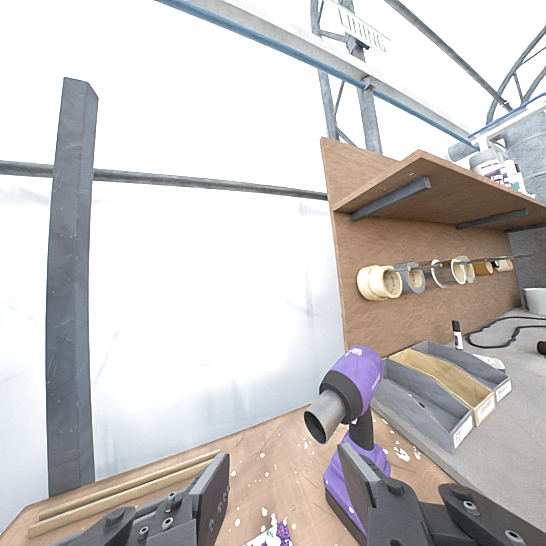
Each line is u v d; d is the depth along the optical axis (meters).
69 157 0.285
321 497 0.215
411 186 0.318
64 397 0.248
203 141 0.758
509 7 1.496
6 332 0.469
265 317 0.769
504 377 0.361
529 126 1.113
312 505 0.207
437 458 0.244
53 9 0.597
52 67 0.579
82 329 0.278
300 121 0.978
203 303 0.684
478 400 0.336
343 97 1.155
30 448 0.459
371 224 0.516
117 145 0.633
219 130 0.791
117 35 0.673
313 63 0.637
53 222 0.268
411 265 0.487
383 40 0.795
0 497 0.422
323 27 1.162
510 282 0.915
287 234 0.856
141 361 0.586
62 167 0.279
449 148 1.580
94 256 0.572
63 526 0.195
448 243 0.684
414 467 0.237
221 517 0.061
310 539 0.177
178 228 0.682
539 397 0.324
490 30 1.605
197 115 0.761
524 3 1.497
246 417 0.688
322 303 0.882
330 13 0.660
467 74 1.812
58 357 0.251
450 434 0.249
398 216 0.549
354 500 0.060
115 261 0.593
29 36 0.562
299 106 0.991
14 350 0.471
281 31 0.574
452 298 0.648
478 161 0.500
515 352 0.492
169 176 0.576
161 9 0.756
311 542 0.175
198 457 0.269
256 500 0.217
